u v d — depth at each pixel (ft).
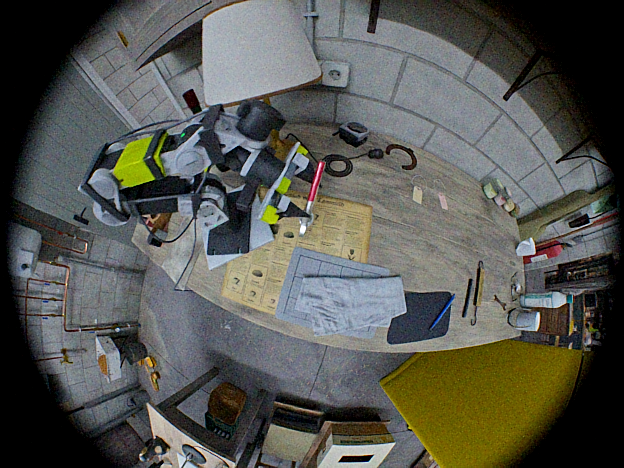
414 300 1.057
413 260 1.168
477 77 0.419
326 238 1.239
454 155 1.421
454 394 1.078
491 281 1.032
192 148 0.431
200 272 1.155
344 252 1.203
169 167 0.452
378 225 1.268
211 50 0.308
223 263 1.147
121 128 1.417
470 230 1.242
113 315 2.000
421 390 1.711
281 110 1.704
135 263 3.288
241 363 3.083
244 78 0.480
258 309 1.072
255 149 0.663
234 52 0.344
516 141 0.600
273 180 0.777
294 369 3.086
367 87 1.135
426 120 1.215
